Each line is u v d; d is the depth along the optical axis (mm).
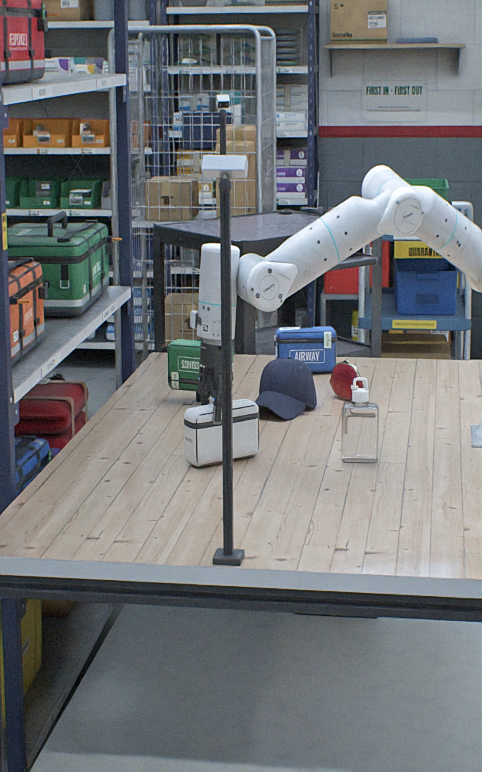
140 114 6689
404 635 3889
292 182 7919
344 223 3314
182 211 6335
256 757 3237
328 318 8455
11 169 8585
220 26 5931
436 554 2848
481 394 4116
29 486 3307
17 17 3472
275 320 6810
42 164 8555
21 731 3408
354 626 3952
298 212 5379
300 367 3940
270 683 3608
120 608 4789
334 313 8491
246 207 6060
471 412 3920
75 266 4093
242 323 4674
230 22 8265
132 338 4710
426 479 3331
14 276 3541
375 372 4399
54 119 8447
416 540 2928
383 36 7908
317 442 3644
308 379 3945
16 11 3463
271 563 2808
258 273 3265
